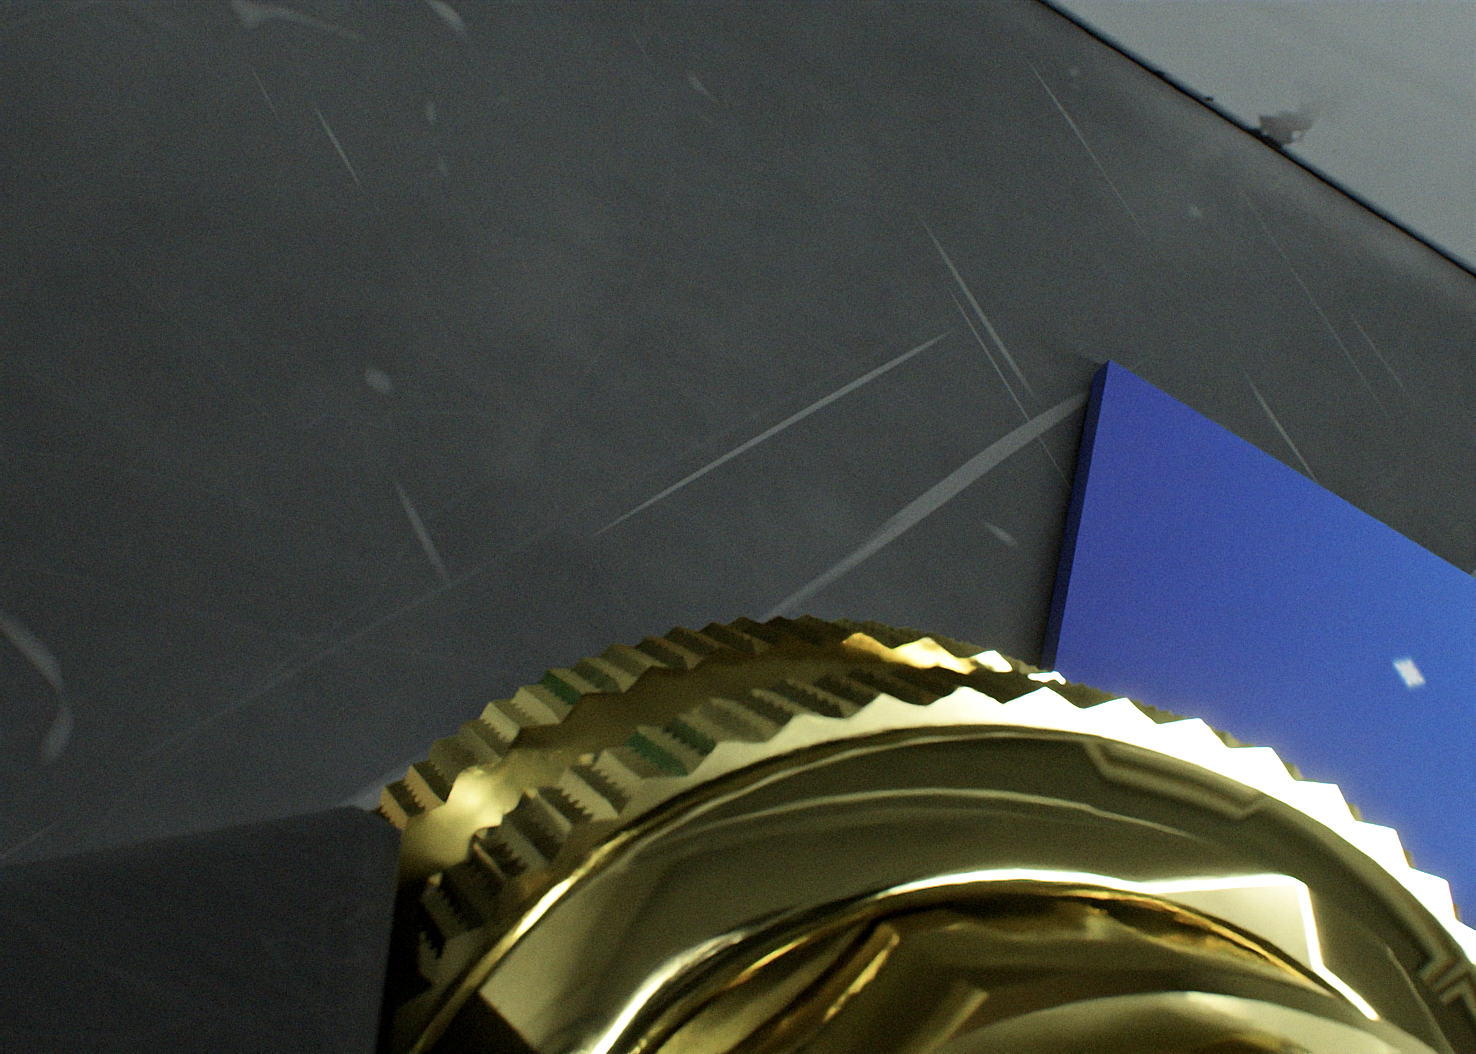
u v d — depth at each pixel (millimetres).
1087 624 218
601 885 68
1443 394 272
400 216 209
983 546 221
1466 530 260
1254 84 278
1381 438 262
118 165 197
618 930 67
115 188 195
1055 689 73
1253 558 234
